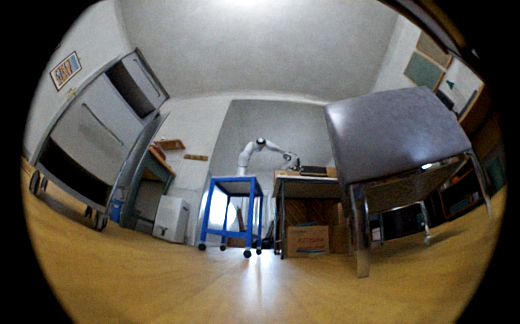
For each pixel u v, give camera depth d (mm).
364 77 2034
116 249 225
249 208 1128
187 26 1298
